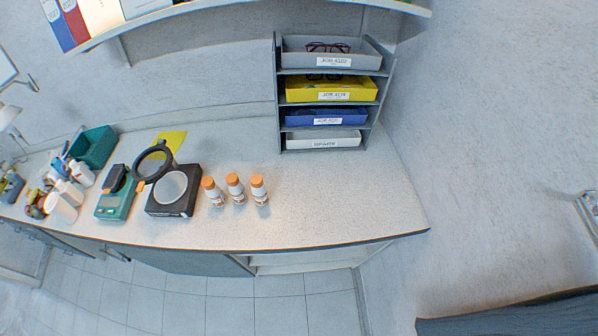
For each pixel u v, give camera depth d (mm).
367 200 584
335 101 551
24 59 324
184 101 747
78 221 484
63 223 466
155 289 1053
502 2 180
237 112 806
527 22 149
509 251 242
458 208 411
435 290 461
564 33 93
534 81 176
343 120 614
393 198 587
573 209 119
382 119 821
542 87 162
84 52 333
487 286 278
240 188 519
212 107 771
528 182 214
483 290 287
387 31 579
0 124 234
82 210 515
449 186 447
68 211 451
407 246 650
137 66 579
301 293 1118
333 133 747
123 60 542
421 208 561
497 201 289
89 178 572
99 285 970
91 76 542
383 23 556
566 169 135
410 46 537
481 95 312
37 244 870
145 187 600
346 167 664
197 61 622
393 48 631
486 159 320
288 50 557
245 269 880
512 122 243
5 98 382
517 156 239
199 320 967
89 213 512
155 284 1075
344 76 651
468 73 336
